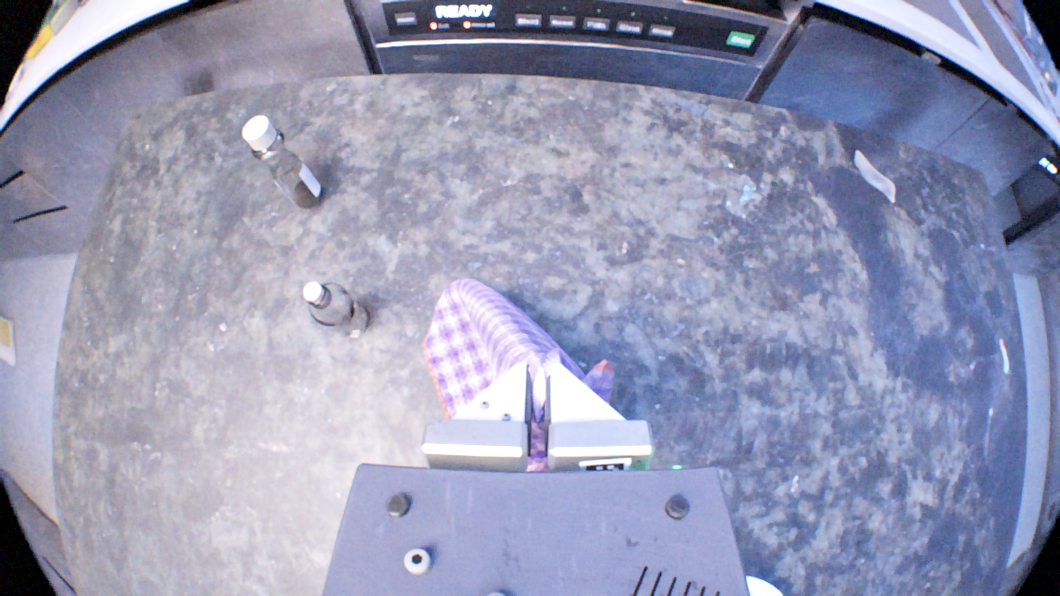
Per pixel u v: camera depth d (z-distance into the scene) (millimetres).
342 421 401
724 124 525
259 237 454
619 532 98
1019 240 995
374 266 449
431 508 103
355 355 421
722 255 469
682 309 449
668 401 420
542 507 104
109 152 662
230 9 433
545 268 456
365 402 408
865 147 535
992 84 431
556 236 467
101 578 305
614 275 457
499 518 101
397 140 496
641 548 94
